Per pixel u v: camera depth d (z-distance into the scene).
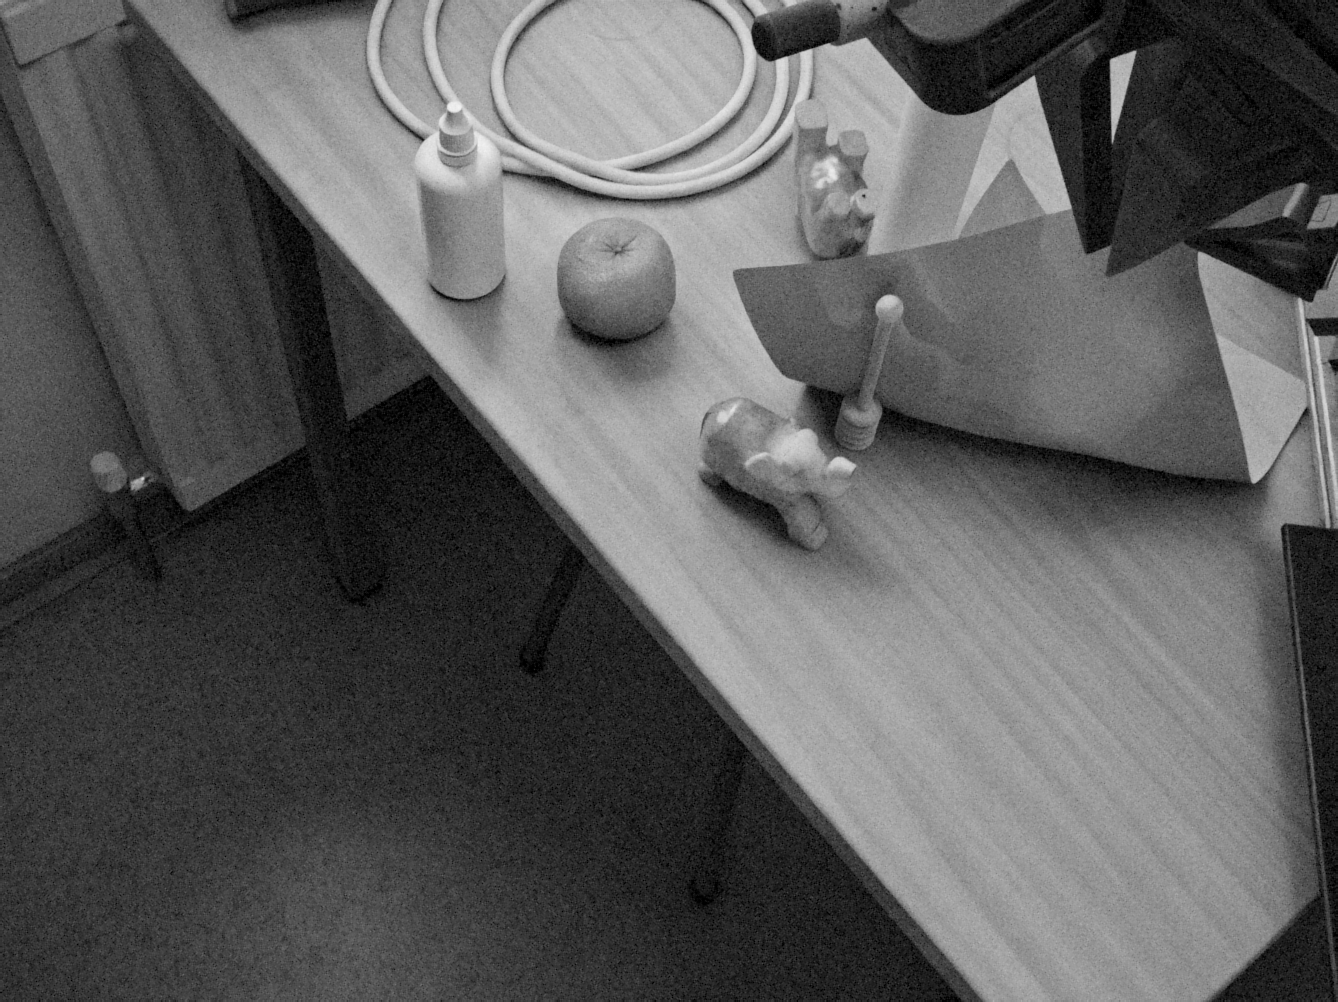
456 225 0.796
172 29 0.937
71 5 0.992
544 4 0.960
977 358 0.759
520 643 1.573
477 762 1.508
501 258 0.839
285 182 0.885
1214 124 0.374
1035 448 0.826
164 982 1.387
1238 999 0.977
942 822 0.720
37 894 1.418
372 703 1.531
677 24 0.967
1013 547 0.795
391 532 1.627
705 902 1.450
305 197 0.879
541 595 1.602
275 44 0.936
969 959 0.689
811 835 1.493
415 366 1.542
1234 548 0.804
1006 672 0.760
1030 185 0.919
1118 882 0.711
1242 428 0.840
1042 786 0.732
